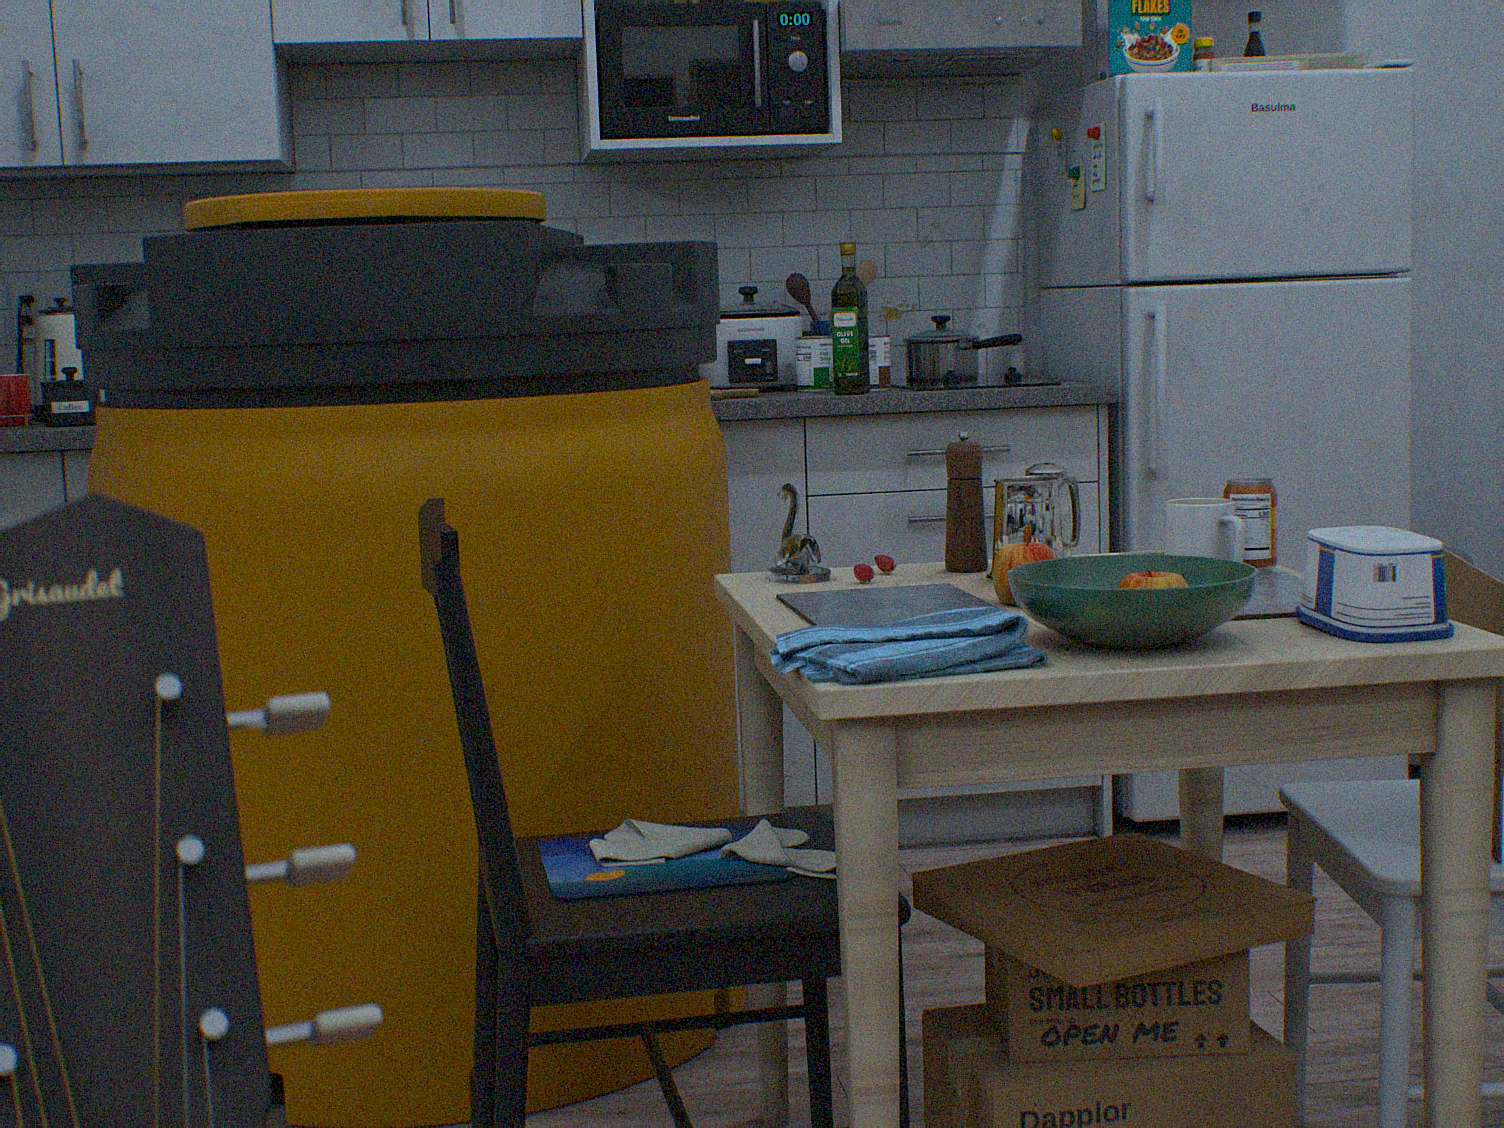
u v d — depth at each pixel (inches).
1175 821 159.07
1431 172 175.96
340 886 102.88
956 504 98.73
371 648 101.10
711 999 114.50
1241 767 153.74
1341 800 95.71
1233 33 171.93
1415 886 83.04
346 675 101.30
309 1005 104.10
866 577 96.31
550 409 103.29
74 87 147.32
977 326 171.79
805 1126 103.09
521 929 79.03
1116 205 149.45
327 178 162.86
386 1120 104.49
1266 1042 87.60
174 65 148.08
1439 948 77.02
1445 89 175.16
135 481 104.96
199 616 18.90
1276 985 121.17
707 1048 114.37
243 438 101.49
